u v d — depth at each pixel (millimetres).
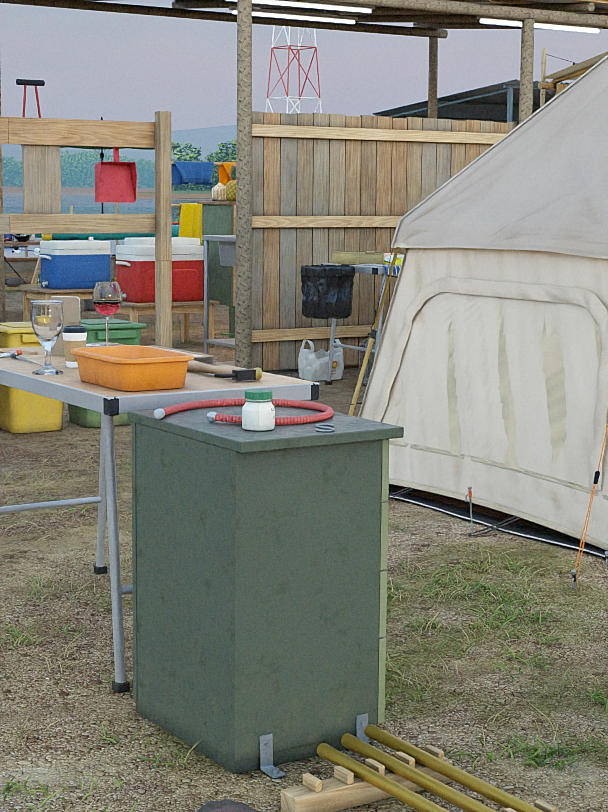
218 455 3106
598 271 5358
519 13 10701
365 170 10271
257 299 9935
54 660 3892
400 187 10443
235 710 3115
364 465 3218
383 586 3286
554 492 5356
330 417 3364
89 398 3590
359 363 9604
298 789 2942
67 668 3828
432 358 6051
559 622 4284
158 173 7605
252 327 9940
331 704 3245
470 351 5875
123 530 5395
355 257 9255
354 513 3219
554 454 5395
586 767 3198
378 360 6317
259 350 9989
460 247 5903
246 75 9589
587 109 6012
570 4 11080
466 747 3307
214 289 12030
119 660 3644
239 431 3154
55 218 7383
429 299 6117
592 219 5390
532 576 4799
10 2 13015
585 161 5722
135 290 11468
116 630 3639
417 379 6101
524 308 5651
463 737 3368
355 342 10394
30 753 3247
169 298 7698
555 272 5542
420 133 10436
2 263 13224
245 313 9784
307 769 3172
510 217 5756
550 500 5366
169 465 3289
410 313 6167
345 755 3049
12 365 4120
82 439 7368
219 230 11903
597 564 4964
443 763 3013
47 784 3078
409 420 6097
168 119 7576
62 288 12991
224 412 3425
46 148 7340
